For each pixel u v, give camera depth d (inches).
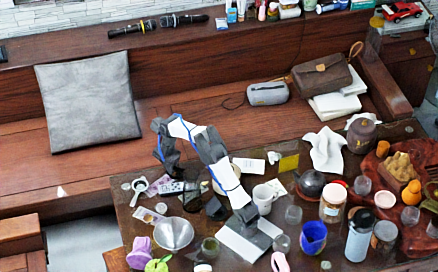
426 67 152.31
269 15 136.84
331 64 137.89
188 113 138.69
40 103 135.23
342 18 140.26
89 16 134.78
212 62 139.41
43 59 129.08
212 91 142.99
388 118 135.56
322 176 114.44
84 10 133.53
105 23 136.38
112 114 128.56
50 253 134.73
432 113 159.87
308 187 113.87
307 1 137.67
